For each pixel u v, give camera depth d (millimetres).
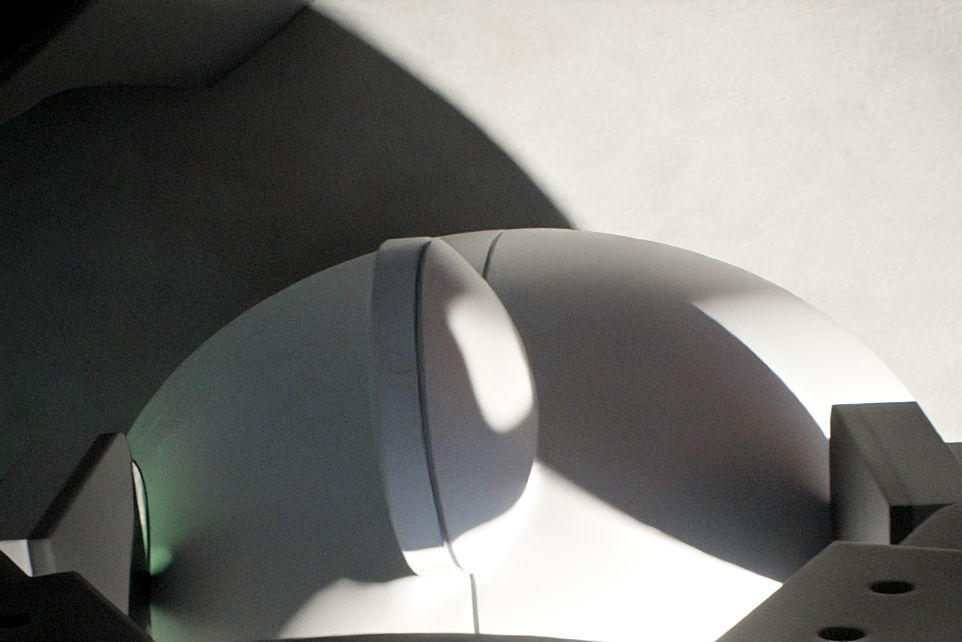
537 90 288
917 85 283
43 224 300
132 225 298
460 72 289
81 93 295
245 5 270
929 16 281
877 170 286
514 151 290
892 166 285
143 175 297
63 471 196
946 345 289
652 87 287
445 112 290
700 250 290
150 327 301
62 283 301
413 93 290
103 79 259
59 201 299
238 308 299
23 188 299
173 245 298
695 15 284
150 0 247
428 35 288
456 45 288
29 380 304
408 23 288
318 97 292
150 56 263
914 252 287
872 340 290
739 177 288
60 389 304
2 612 144
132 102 295
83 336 302
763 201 288
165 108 294
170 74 275
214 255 298
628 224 291
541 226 292
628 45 286
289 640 84
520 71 288
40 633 140
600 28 286
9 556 178
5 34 292
